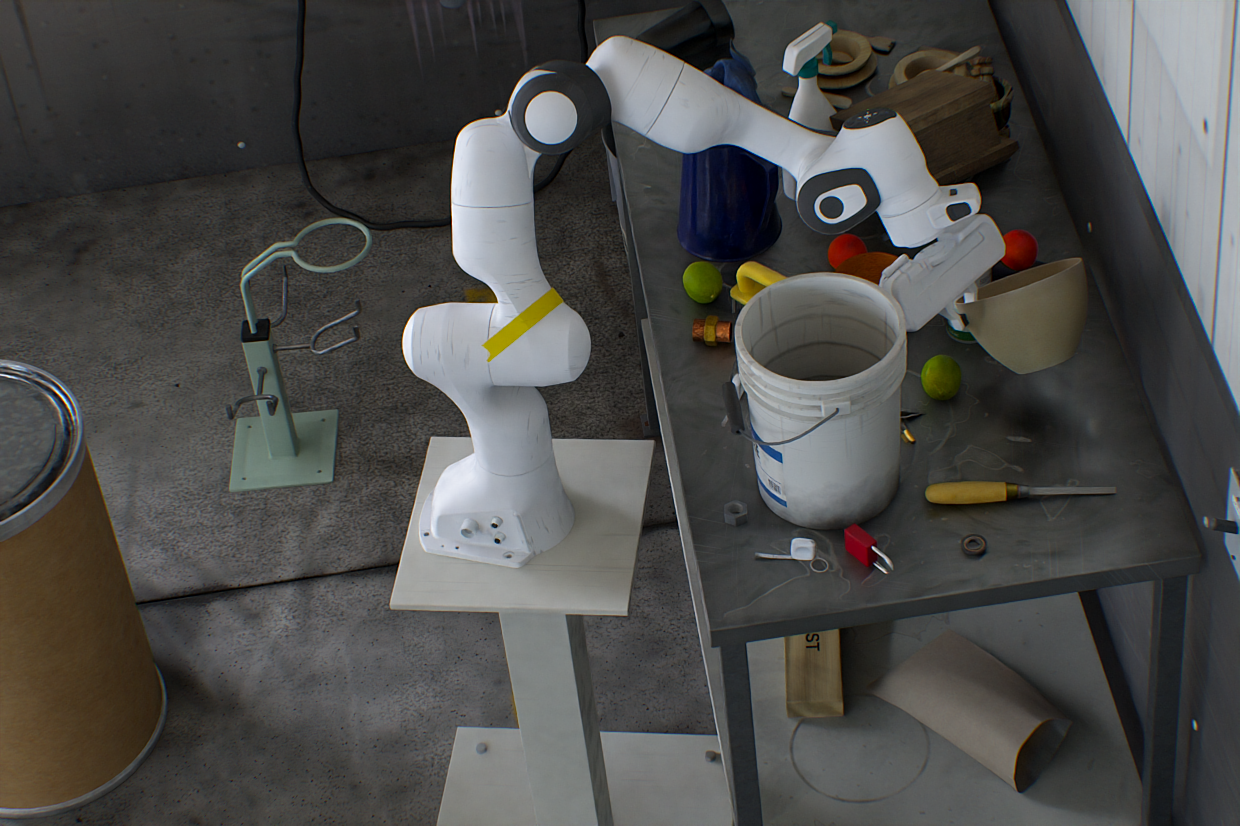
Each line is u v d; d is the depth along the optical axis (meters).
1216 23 3.097
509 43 5.690
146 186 5.828
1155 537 3.546
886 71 4.349
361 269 5.549
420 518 3.899
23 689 4.370
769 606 3.523
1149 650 3.990
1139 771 4.202
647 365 4.995
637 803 4.446
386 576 4.900
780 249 4.050
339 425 5.209
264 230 5.675
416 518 3.912
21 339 5.492
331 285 5.521
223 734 4.661
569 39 5.701
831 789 4.085
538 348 3.599
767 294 3.564
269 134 5.774
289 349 4.994
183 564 4.974
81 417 4.302
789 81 4.355
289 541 4.990
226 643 4.817
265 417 5.078
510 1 5.621
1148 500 3.596
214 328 5.458
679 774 4.482
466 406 3.676
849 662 4.267
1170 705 3.726
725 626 3.505
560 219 5.605
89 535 4.330
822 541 3.600
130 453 5.209
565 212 5.620
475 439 3.739
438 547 3.853
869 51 4.333
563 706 4.080
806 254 4.036
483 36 5.671
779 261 4.030
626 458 3.961
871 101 4.062
